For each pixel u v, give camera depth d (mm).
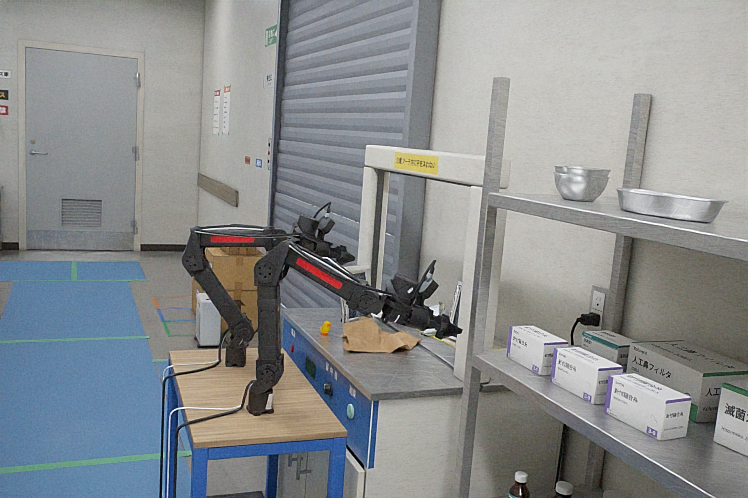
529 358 1583
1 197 7349
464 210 2573
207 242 2085
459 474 1725
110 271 6754
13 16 7112
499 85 1578
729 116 1534
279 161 4674
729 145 1534
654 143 1732
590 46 1950
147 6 7543
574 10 2014
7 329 4731
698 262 1607
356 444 1852
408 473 1830
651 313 1737
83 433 3265
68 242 7649
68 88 7396
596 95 1926
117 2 7432
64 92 7388
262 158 5345
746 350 1491
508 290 2309
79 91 7438
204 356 2241
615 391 1327
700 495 1065
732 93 1528
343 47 3637
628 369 1505
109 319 5143
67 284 6110
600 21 1913
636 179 1761
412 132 2785
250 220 5694
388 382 1827
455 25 2644
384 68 3146
